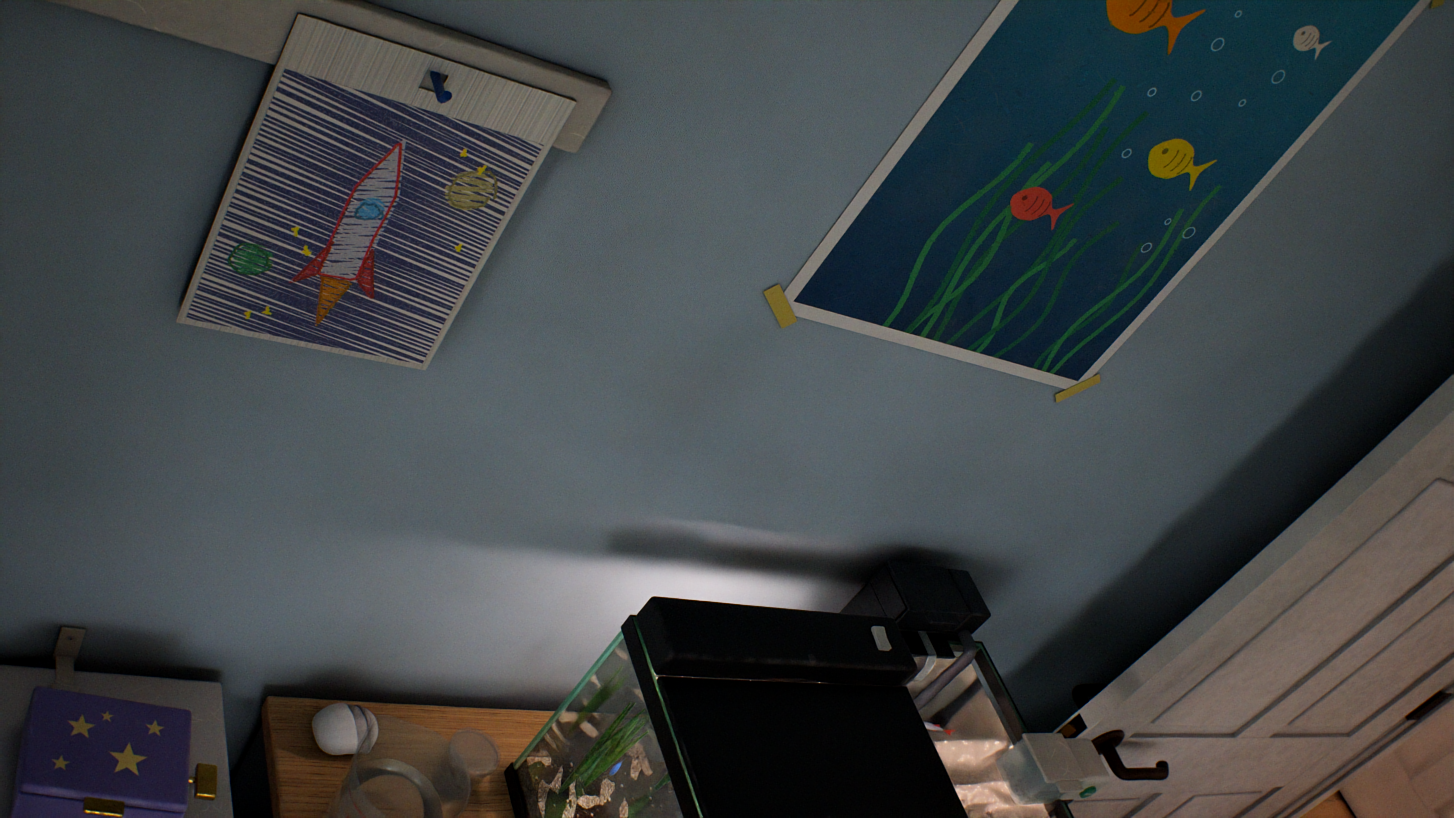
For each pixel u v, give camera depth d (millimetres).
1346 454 1728
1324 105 1168
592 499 1267
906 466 1395
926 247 1146
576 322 1083
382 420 1096
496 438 1158
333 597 1255
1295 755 2124
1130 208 1192
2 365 920
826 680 1313
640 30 890
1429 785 3745
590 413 1173
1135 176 1161
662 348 1139
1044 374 1348
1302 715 1984
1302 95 1148
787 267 1113
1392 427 1716
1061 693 2017
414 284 971
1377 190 1296
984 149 1077
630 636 1239
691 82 937
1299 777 2237
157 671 1256
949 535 1533
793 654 1271
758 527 1393
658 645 1200
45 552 1080
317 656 1320
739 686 1237
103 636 1189
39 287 881
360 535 1198
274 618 1251
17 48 746
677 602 1237
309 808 1242
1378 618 1780
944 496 1465
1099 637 1902
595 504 1274
